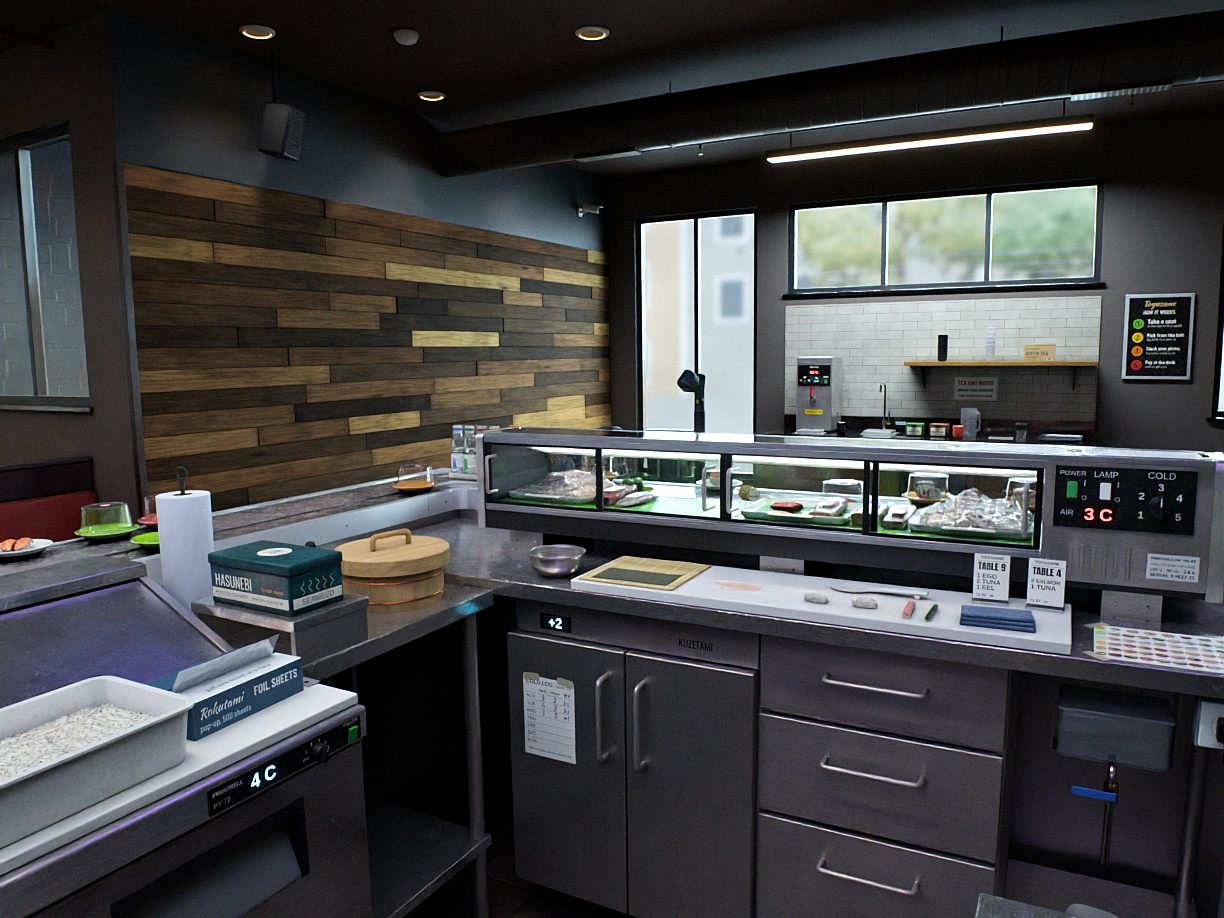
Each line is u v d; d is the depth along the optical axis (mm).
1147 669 1452
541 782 2169
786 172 6620
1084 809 2106
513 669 2168
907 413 6400
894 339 6380
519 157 5099
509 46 4105
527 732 2170
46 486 3746
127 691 1289
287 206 4409
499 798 2906
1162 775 2012
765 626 1784
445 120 5398
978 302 6070
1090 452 1740
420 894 1946
